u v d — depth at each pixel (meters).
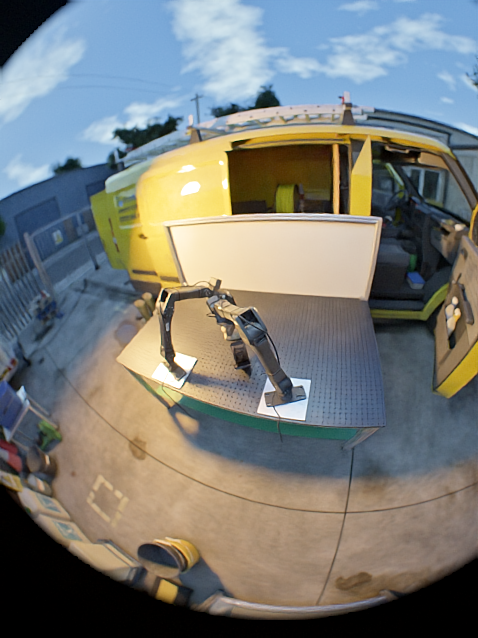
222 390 0.836
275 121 1.705
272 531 0.498
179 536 0.354
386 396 1.329
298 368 0.933
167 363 0.872
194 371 0.929
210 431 1.193
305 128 1.157
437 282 1.562
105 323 2.287
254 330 0.681
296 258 1.328
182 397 1.243
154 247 1.812
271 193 3.049
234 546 0.366
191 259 1.532
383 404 0.691
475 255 0.850
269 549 0.361
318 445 1.075
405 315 1.689
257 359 0.998
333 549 0.317
